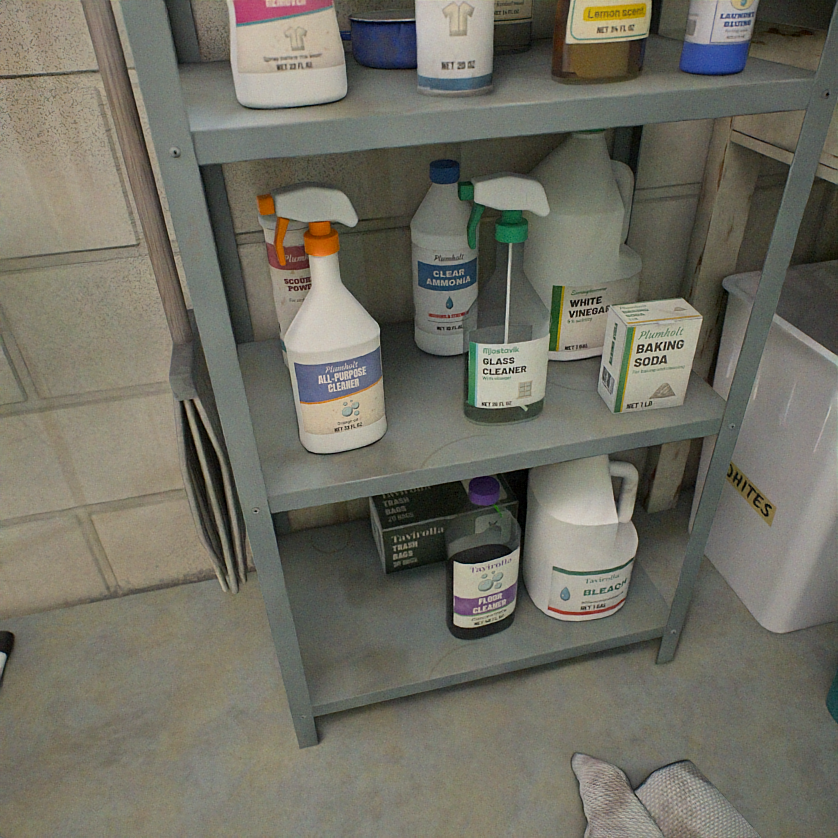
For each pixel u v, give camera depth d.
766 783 0.922
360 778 0.944
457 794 0.923
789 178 0.645
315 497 0.733
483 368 0.756
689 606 1.163
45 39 0.743
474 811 0.904
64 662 1.110
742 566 1.141
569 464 0.938
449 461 0.754
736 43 0.605
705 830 0.834
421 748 0.976
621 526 1.009
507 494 1.123
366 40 0.688
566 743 0.975
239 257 0.923
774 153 0.867
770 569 1.067
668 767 0.898
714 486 0.868
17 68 0.752
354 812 0.908
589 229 0.810
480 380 0.766
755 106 0.601
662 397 0.816
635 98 0.573
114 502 1.102
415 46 0.680
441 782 0.936
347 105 0.566
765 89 0.594
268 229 0.809
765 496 1.043
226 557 0.851
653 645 1.102
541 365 0.767
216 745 0.989
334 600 1.083
